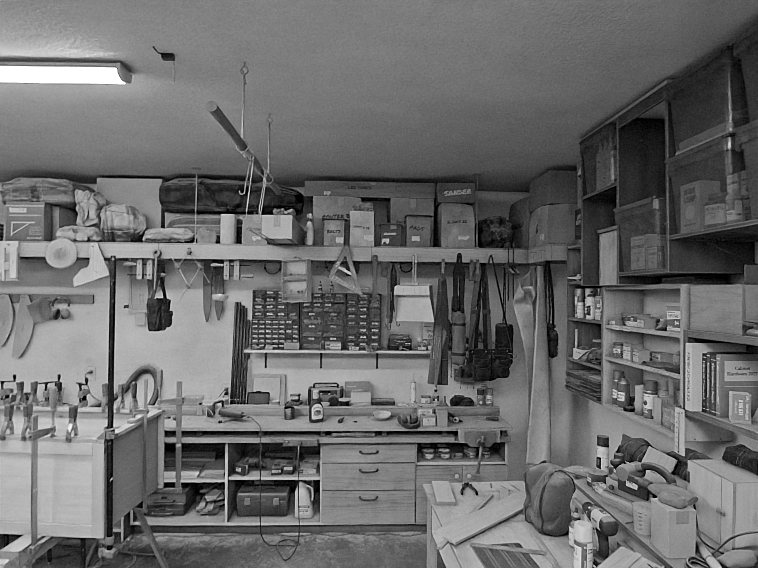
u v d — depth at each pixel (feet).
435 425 11.734
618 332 9.341
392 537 11.944
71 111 8.202
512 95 7.418
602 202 9.310
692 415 6.800
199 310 13.842
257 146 10.164
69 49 6.076
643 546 6.130
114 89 7.306
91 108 8.070
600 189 8.570
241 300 13.904
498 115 8.258
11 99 7.668
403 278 14.136
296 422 11.951
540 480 6.821
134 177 12.977
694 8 5.052
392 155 10.734
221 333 13.859
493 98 7.544
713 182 6.161
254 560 10.802
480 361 11.843
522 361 14.256
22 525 7.251
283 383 13.821
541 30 5.568
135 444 8.349
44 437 7.285
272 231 10.953
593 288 11.031
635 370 9.343
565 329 12.989
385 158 10.978
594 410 11.314
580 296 10.587
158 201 12.763
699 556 5.769
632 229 7.978
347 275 13.872
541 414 10.872
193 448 13.449
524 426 14.223
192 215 12.667
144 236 12.017
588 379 9.853
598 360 9.878
